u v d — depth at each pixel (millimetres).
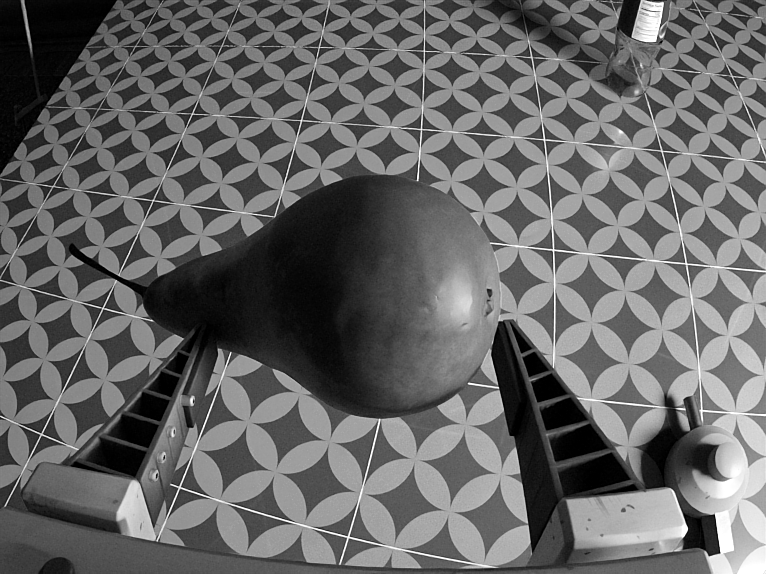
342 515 362
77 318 585
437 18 694
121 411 137
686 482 231
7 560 91
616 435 300
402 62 664
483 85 588
